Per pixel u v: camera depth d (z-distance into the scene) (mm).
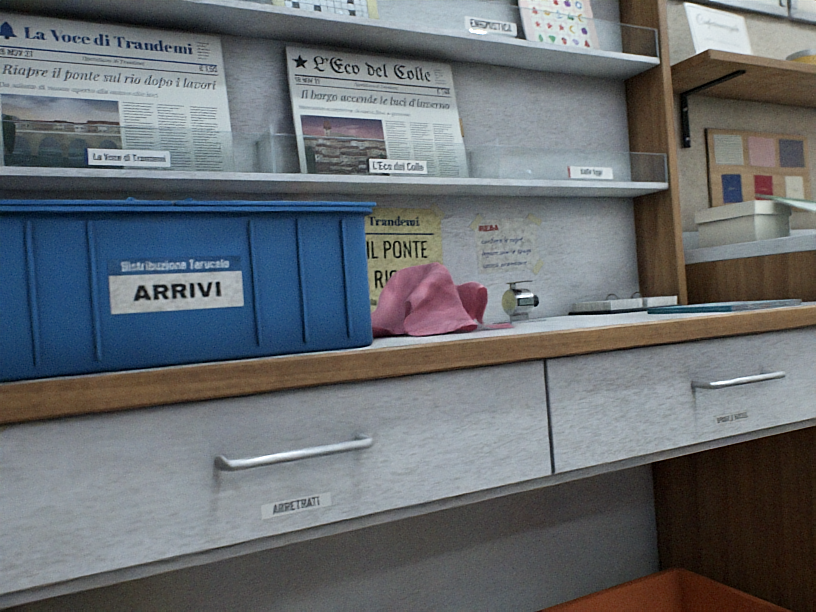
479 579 1269
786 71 1458
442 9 1271
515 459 762
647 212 1436
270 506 637
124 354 610
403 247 1219
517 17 1347
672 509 1428
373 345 746
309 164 1085
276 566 1100
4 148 893
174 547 598
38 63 932
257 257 666
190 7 987
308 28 1088
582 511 1383
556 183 1252
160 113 991
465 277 1275
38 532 552
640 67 1394
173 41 1021
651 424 855
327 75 1131
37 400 541
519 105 1343
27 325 577
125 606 999
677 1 1580
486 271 1296
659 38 1377
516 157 1336
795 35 1770
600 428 818
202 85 1027
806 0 1783
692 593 1272
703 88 1519
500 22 1207
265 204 663
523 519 1318
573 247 1393
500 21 1207
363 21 1088
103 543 573
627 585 1247
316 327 691
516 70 1342
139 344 616
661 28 1376
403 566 1201
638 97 1438
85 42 965
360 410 681
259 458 599
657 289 1425
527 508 1322
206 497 612
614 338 811
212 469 615
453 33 1163
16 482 546
